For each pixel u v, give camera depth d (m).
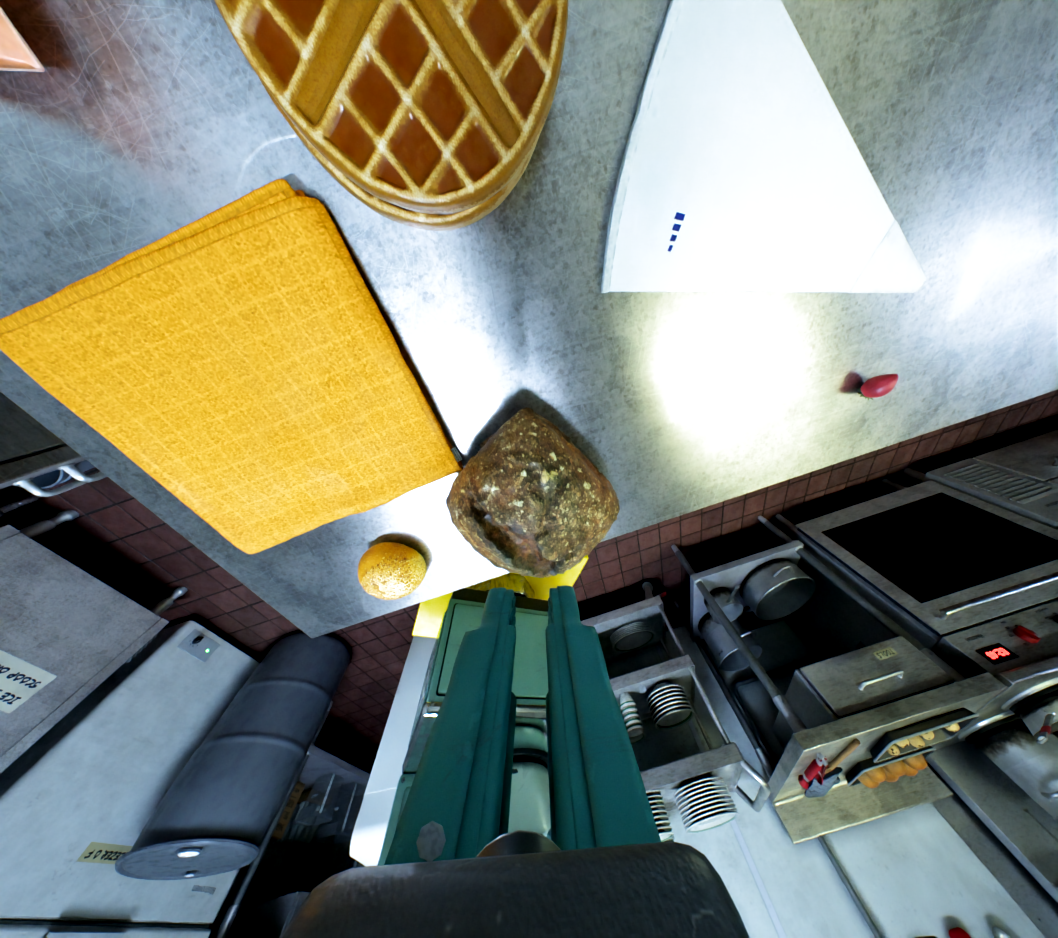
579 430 0.267
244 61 0.143
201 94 0.146
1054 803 0.915
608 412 0.263
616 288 0.212
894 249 0.225
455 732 0.052
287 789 1.233
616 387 0.253
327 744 2.229
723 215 0.196
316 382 0.204
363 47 0.122
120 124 0.146
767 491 1.610
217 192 0.163
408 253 0.188
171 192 0.160
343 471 0.238
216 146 0.154
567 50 0.156
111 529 1.159
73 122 0.144
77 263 0.168
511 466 0.201
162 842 0.941
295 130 0.144
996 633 0.974
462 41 0.127
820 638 1.579
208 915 1.190
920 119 0.193
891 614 1.160
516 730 0.386
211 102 0.147
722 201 0.192
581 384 0.247
